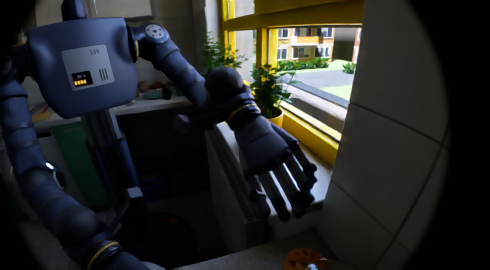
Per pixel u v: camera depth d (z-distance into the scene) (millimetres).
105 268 252
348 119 300
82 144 1297
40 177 450
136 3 1249
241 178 853
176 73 642
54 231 265
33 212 1429
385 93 232
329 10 399
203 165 1913
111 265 253
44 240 1329
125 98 631
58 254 1238
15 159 416
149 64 1724
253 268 365
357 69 267
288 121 655
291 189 247
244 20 847
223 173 888
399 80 211
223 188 950
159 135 2042
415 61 186
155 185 1669
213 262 381
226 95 343
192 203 1696
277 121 514
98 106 577
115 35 569
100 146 794
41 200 348
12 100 418
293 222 541
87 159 1351
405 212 221
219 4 1148
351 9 346
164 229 1173
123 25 585
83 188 1436
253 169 269
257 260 379
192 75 646
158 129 2012
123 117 1866
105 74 568
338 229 354
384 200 253
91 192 1469
